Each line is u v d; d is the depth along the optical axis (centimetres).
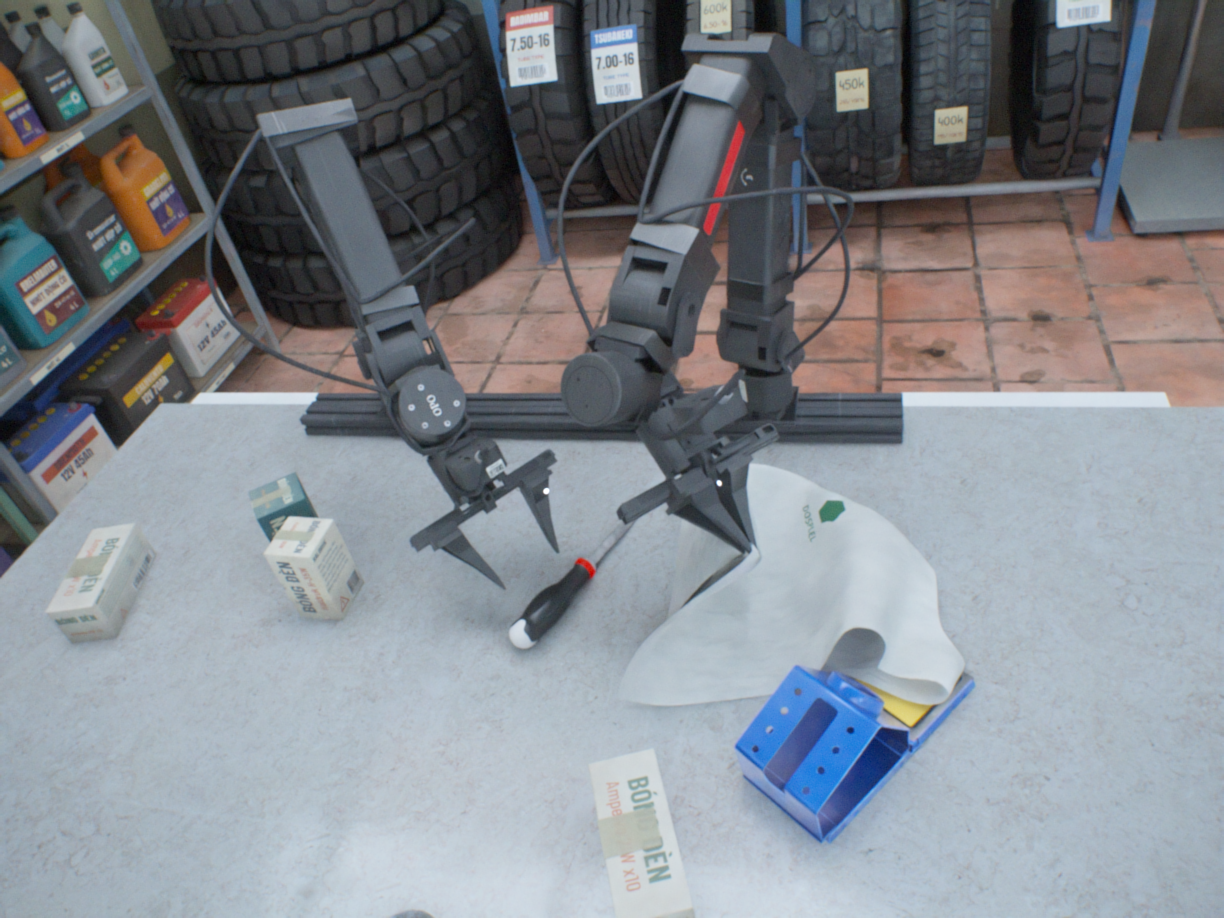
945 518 94.3
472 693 87.8
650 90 255.3
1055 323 240.8
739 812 74.1
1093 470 95.9
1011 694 77.9
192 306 267.8
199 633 100.3
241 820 81.5
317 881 75.8
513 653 90.6
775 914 67.6
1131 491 92.8
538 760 81.0
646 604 92.5
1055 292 251.4
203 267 327.1
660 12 289.1
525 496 95.5
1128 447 97.5
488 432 117.5
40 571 113.3
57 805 86.1
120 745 90.3
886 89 241.0
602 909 70.1
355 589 100.1
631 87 255.0
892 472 100.8
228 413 133.8
